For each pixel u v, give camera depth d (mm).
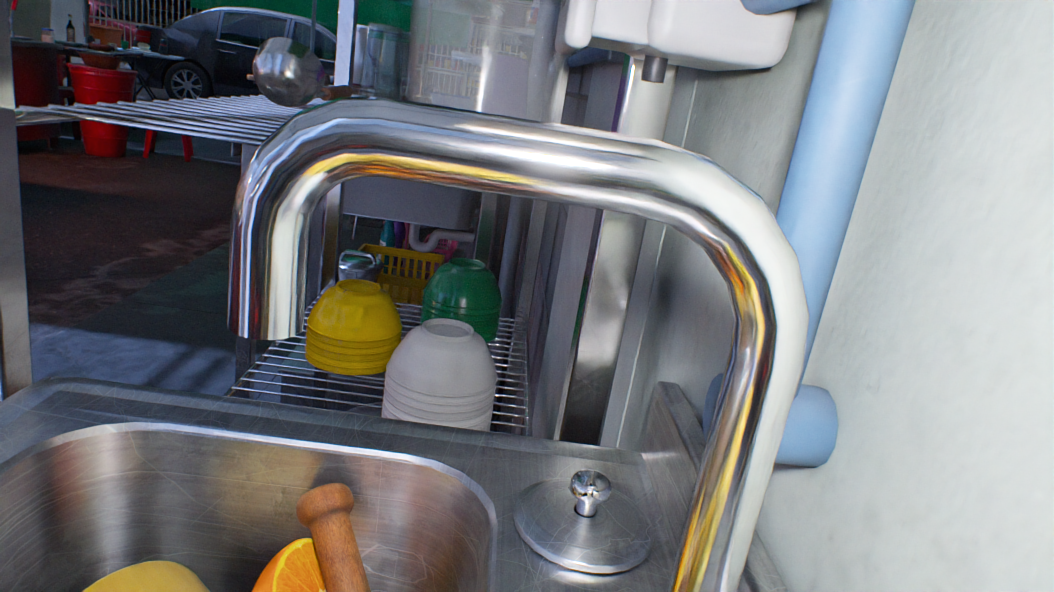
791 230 206
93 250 3188
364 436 373
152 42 9305
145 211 3989
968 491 160
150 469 357
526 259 1386
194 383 2127
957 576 160
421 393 850
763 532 263
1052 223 147
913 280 192
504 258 1919
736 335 168
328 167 149
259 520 366
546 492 335
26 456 316
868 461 201
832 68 193
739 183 155
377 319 1050
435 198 2119
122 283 2845
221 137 474
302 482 362
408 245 3325
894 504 186
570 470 372
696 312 385
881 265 209
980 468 157
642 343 504
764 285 157
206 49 9290
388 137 146
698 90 449
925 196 192
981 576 152
